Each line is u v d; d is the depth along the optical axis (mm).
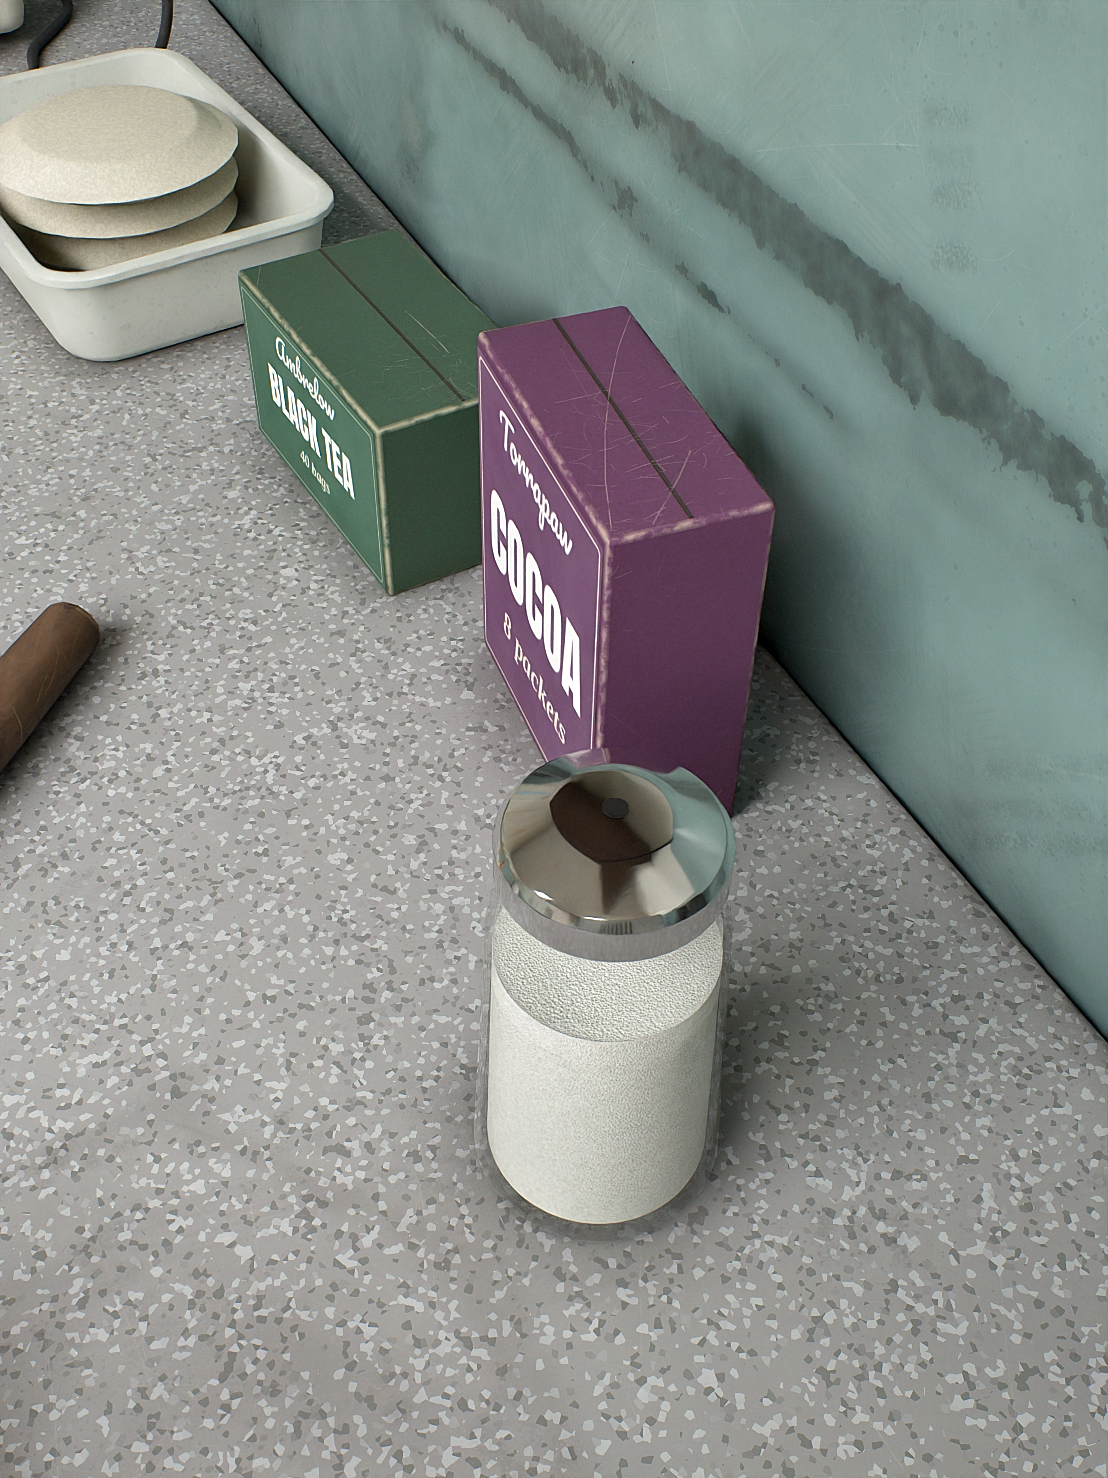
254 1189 435
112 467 661
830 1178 439
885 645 524
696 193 544
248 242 698
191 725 558
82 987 481
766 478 561
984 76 399
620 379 477
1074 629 434
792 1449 389
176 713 562
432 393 569
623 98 569
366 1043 468
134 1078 459
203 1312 411
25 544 626
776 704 568
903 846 522
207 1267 419
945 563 479
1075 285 393
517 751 551
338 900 505
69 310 687
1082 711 442
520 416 471
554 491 457
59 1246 423
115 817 528
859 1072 463
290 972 485
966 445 452
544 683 519
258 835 523
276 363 623
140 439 675
